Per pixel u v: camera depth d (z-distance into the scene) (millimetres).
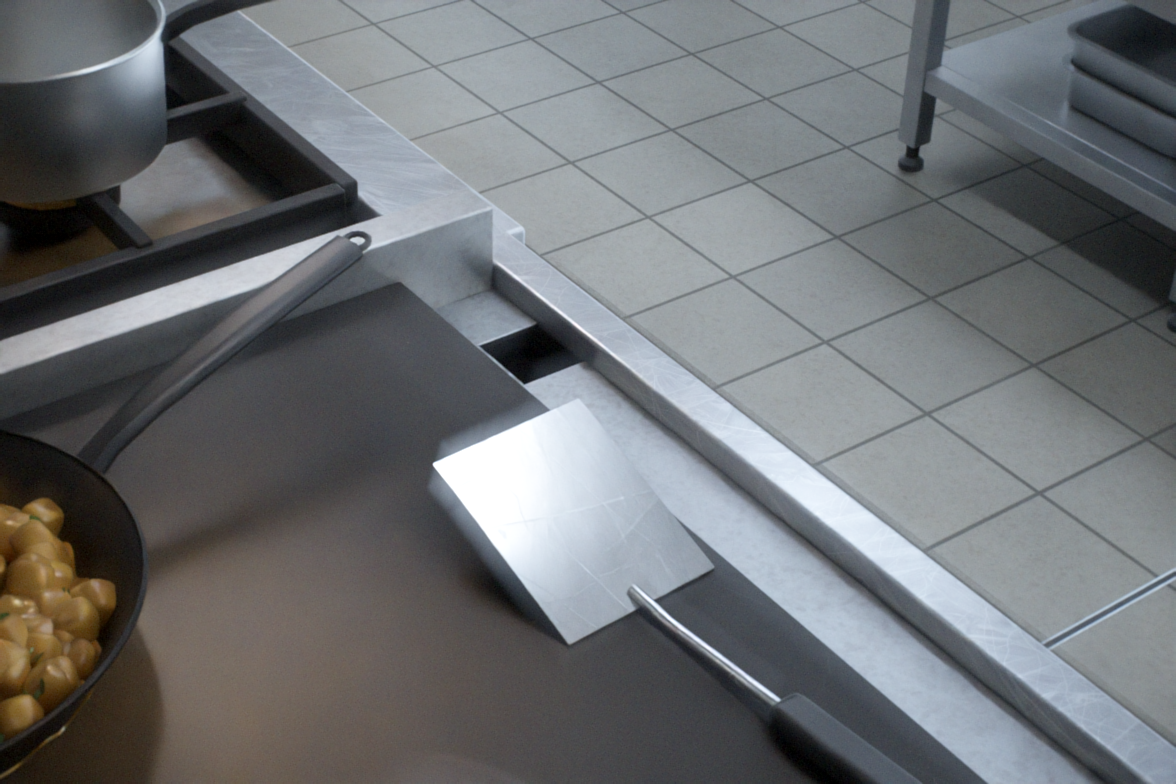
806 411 2594
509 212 2989
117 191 1397
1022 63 3047
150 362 1149
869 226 2984
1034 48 3091
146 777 890
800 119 3258
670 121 3240
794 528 1092
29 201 1313
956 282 2862
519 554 990
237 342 1049
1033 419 2593
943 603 1018
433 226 1230
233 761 900
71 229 1372
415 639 968
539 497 1015
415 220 1234
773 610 993
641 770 901
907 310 2798
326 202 1345
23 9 1403
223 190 1457
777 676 954
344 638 967
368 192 1380
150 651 957
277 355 1163
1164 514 2438
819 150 3173
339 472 1074
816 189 3071
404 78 3341
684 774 900
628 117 3248
